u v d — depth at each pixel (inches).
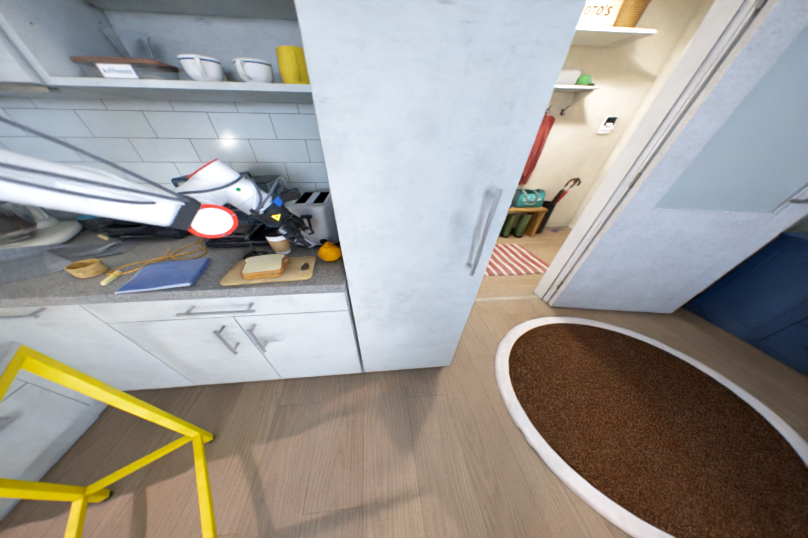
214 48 27.41
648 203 45.11
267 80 23.75
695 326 61.56
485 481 33.71
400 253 24.54
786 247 50.01
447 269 26.81
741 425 40.54
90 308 25.87
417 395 44.56
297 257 29.44
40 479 33.30
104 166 35.25
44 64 19.96
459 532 29.39
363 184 19.17
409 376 48.00
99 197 11.73
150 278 24.92
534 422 40.56
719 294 60.26
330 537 28.90
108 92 24.63
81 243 32.94
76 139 32.67
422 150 17.79
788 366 51.20
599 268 56.75
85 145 33.24
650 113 40.60
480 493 32.59
